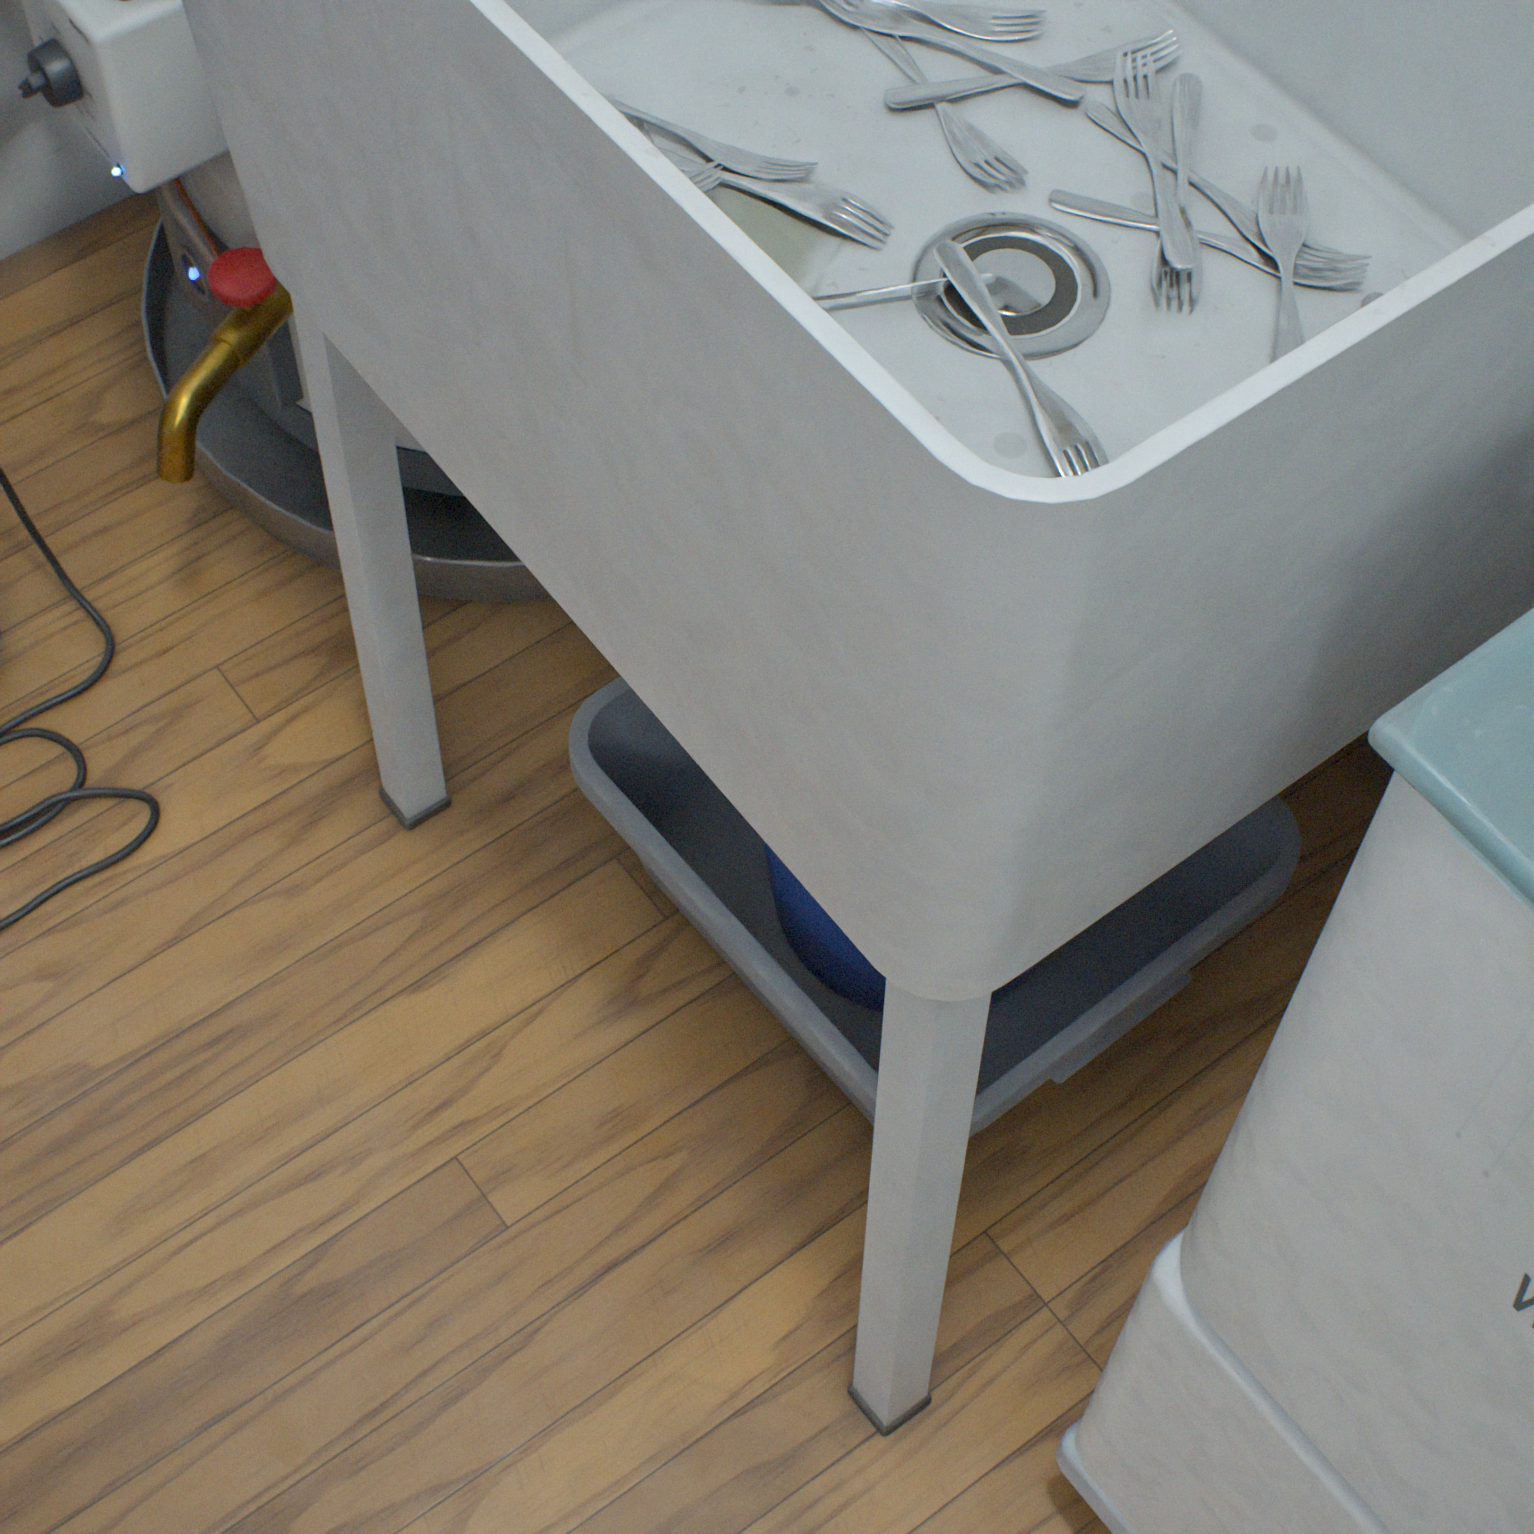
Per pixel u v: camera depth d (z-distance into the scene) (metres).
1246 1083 1.462
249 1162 1.427
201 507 1.693
